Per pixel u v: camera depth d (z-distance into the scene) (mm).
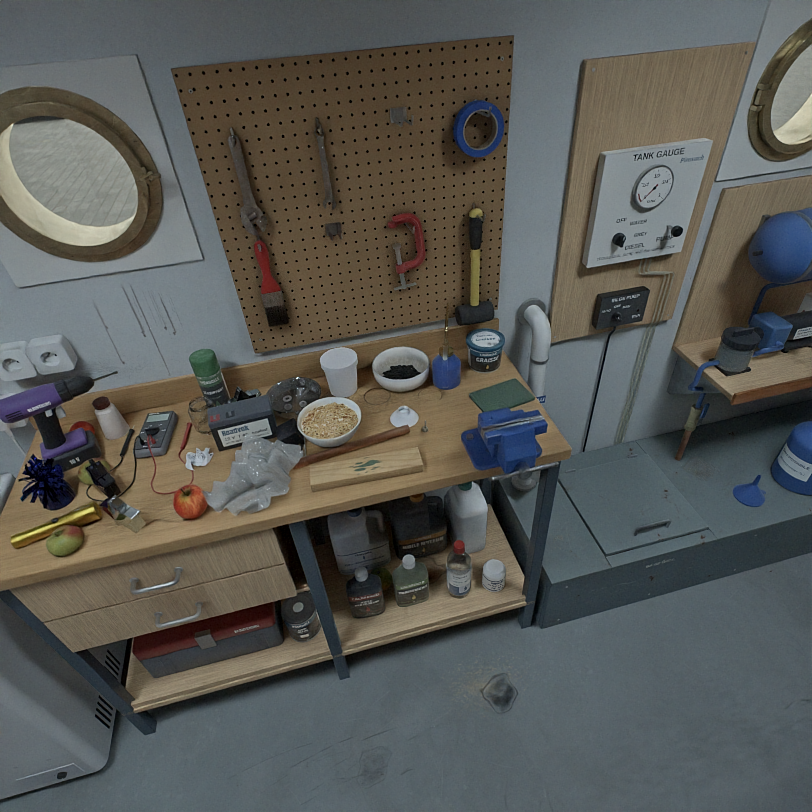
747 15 1236
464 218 1349
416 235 1323
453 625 1887
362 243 1323
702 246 1620
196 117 1072
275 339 1429
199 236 1238
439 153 1234
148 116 1064
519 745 1593
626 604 1905
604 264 1510
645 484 1932
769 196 1548
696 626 1838
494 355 1477
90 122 1027
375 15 1060
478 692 1713
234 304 1363
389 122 1167
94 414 1442
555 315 1622
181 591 1257
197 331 1384
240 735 1654
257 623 1570
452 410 1402
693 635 1815
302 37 1053
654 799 1476
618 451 2077
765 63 1308
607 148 1333
